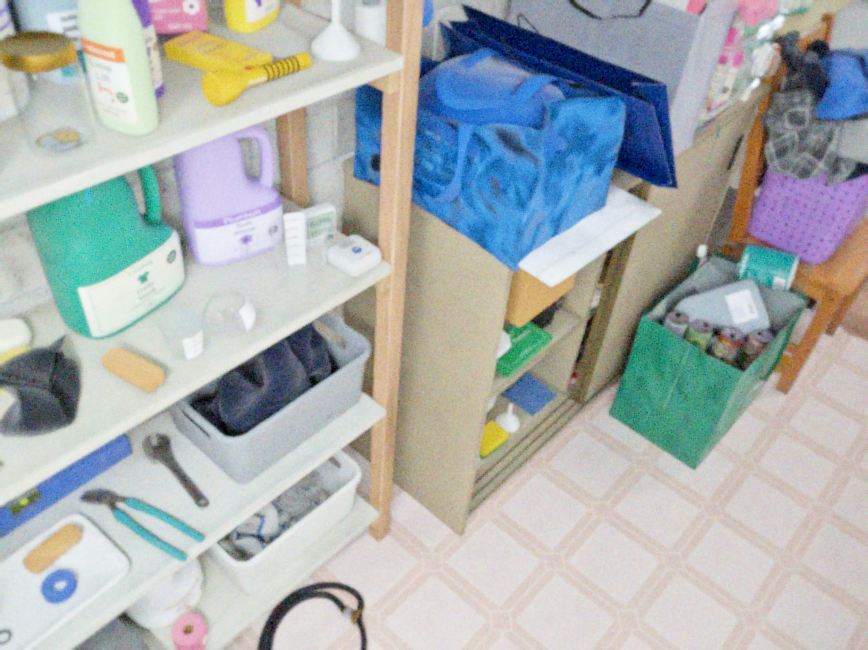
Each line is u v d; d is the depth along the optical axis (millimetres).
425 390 1766
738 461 2241
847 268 2233
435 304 1587
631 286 2018
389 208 1277
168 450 1460
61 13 885
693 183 1973
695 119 1665
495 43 1429
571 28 1605
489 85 1354
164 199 1290
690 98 1608
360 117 1460
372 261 1316
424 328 1654
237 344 1169
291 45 1087
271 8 1125
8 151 823
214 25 1119
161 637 1588
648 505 2099
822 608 1907
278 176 1464
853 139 1908
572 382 2277
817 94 1911
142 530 1328
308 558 1748
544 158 1320
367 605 1821
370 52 1090
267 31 1115
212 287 1264
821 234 2165
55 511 1360
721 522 2076
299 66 1008
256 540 1687
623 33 1532
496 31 1493
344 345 1926
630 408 2251
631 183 1608
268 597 1671
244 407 1418
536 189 1280
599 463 2196
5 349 1104
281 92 976
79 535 1293
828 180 1976
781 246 2269
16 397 1021
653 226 1904
